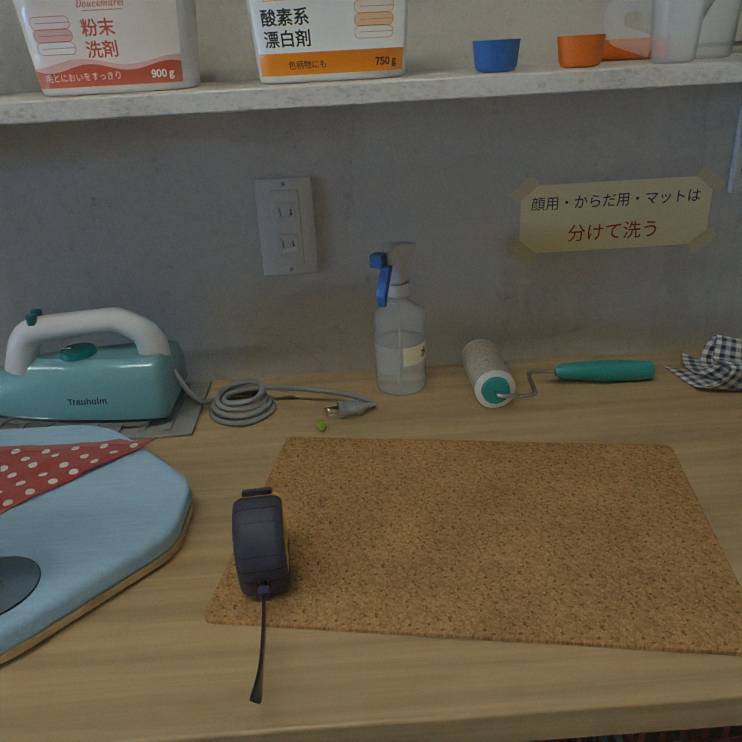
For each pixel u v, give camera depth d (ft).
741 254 2.978
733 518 2.041
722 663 1.577
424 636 1.689
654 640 1.629
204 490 2.310
